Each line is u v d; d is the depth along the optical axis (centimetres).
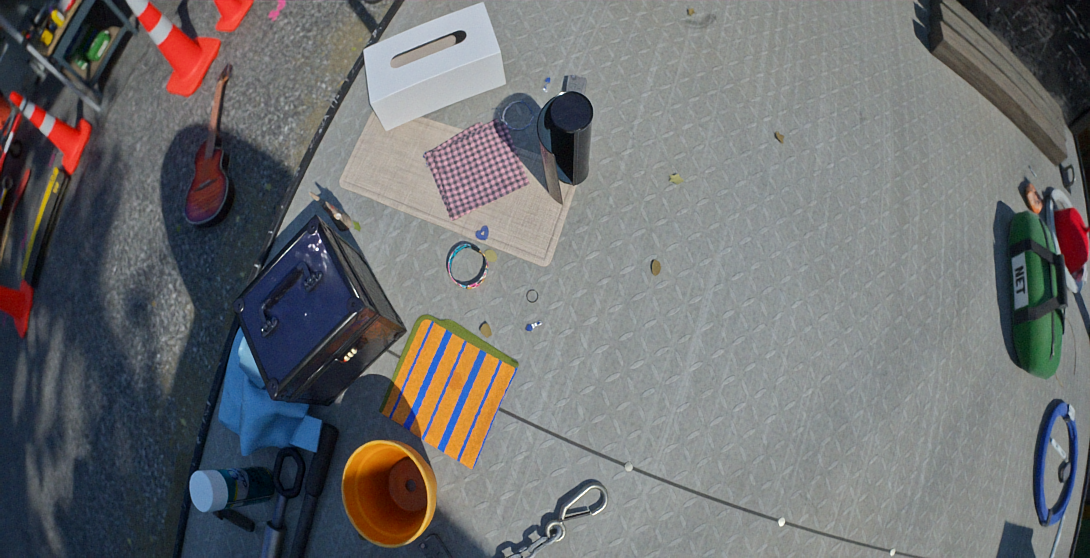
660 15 90.4
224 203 188.4
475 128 84.3
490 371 73.2
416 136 84.9
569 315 75.3
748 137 82.1
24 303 188.0
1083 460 54.4
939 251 74.2
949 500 60.9
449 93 83.3
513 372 72.7
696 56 87.3
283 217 82.3
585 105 65.7
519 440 70.7
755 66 86.4
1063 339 64.9
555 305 75.8
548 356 73.8
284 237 81.6
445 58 78.6
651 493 67.5
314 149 85.3
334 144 86.1
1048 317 58.0
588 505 67.6
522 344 74.5
